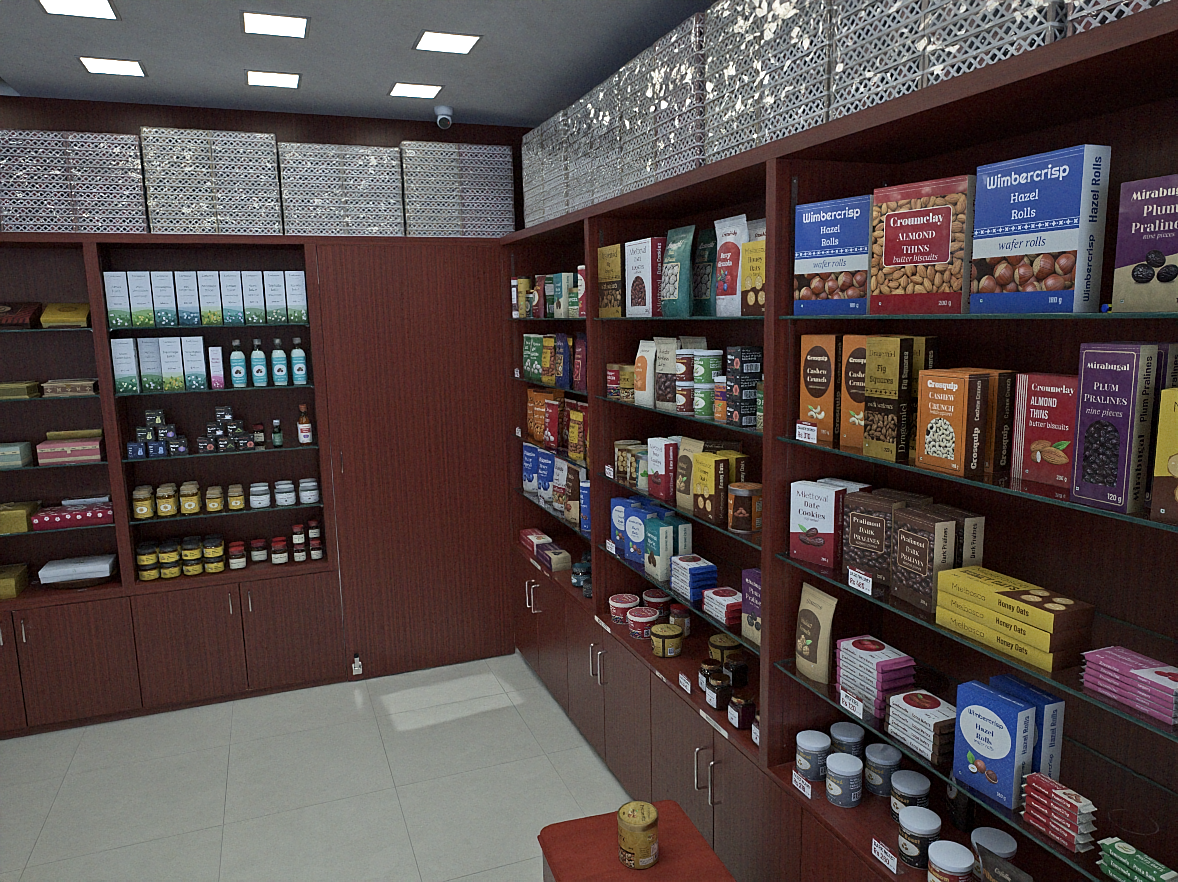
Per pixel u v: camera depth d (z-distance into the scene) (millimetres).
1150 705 1211
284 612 4015
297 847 2885
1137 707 1230
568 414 3802
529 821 3004
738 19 2064
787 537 2069
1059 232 1287
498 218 4140
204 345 4037
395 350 4029
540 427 3955
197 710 3919
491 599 4392
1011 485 1797
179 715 3873
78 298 3820
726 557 2979
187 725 3775
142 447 3738
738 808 2309
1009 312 1383
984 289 1425
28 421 3818
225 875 2747
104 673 3766
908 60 1543
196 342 3752
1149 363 1180
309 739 3625
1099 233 1275
